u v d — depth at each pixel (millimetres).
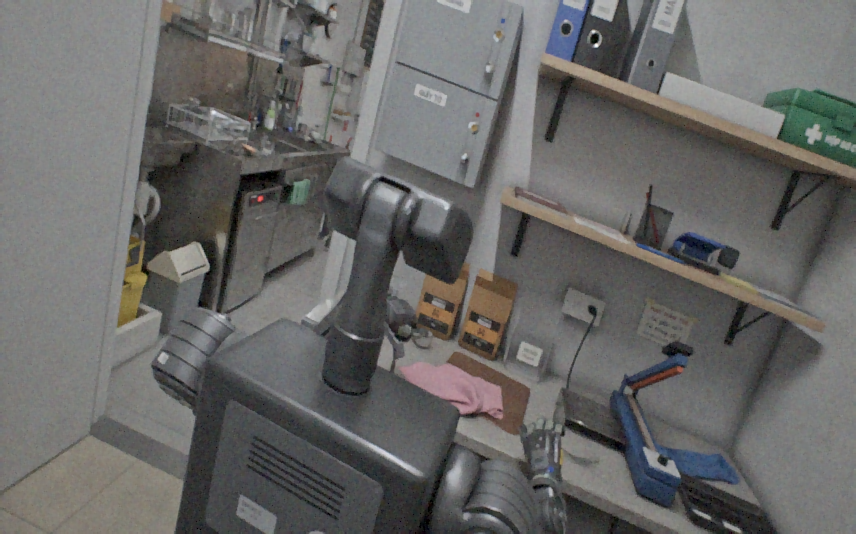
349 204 585
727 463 1493
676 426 1666
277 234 3745
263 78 4166
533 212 1394
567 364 1695
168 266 2790
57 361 1806
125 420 2218
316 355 666
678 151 1529
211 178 3045
